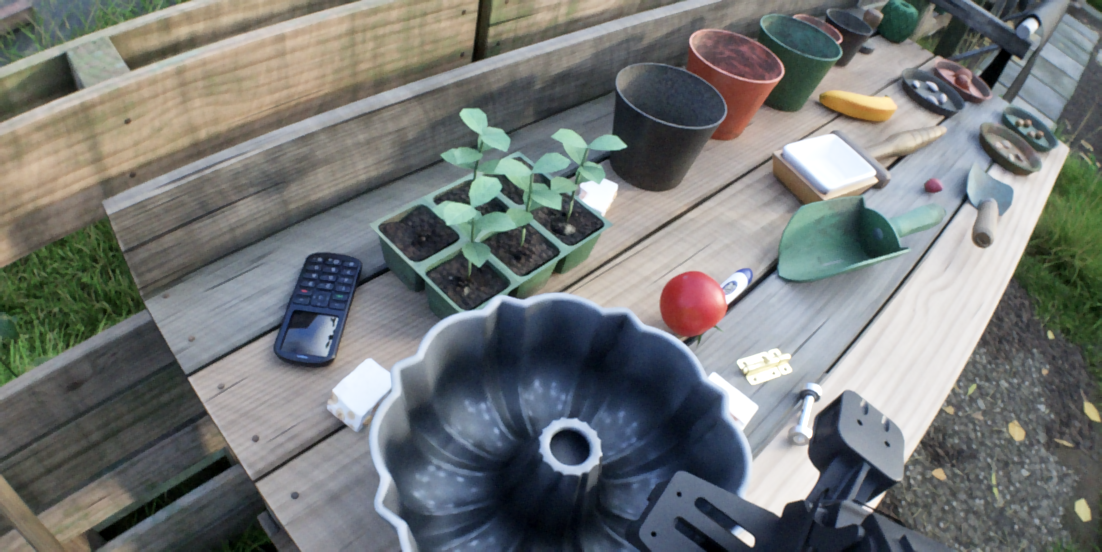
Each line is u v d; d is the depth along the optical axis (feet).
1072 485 5.186
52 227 1.674
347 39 2.053
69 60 1.654
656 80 2.560
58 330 4.367
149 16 1.855
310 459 1.623
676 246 2.385
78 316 4.518
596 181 1.905
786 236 2.380
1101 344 6.482
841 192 2.610
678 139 2.307
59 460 2.235
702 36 2.827
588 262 2.258
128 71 1.644
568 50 2.540
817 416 1.157
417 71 2.378
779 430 1.949
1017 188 3.258
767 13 3.586
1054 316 6.761
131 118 1.668
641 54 2.941
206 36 2.027
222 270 1.954
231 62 1.798
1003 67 5.954
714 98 2.480
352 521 1.540
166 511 3.048
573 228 2.128
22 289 4.596
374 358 1.855
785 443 1.916
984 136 3.402
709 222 2.509
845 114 3.263
